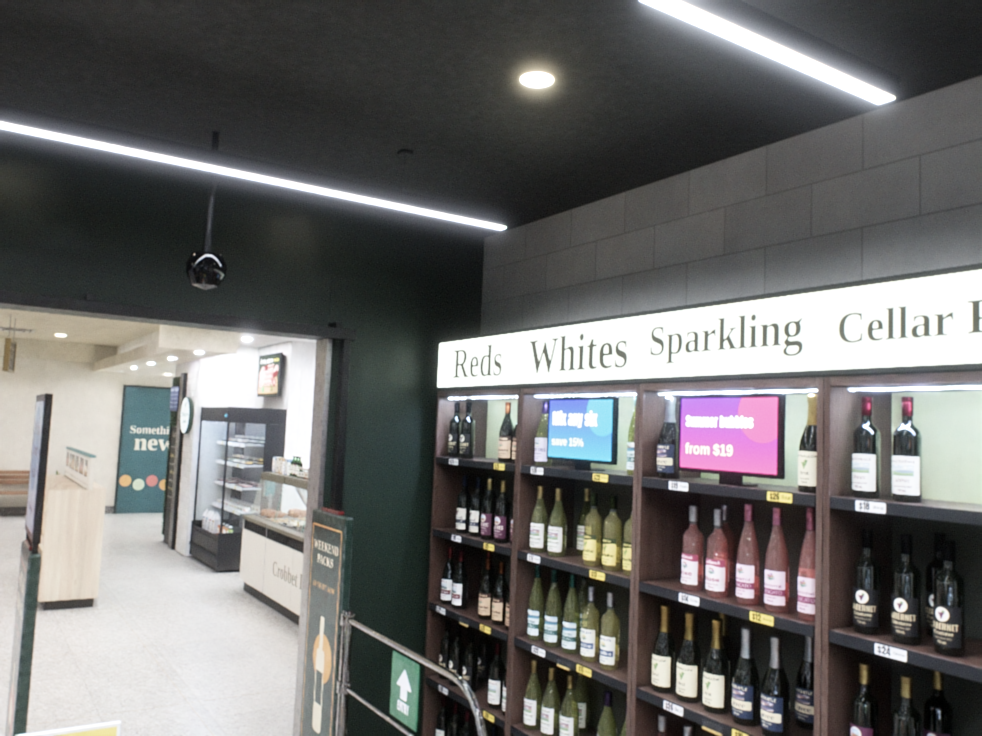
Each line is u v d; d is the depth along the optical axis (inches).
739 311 108.60
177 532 449.15
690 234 135.94
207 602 324.28
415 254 180.94
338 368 167.79
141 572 380.64
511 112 115.66
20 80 111.90
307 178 123.18
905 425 91.10
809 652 106.42
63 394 589.57
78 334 528.56
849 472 97.97
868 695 92.60
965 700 93.29
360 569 170.57
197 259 124.37
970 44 90.73
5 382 570.32
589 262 157.74
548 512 151.57
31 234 140.44
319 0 87.35
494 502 160.24
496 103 112.72
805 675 105.72
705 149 127.02
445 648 169.90
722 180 130.99
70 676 225.81
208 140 132.72
